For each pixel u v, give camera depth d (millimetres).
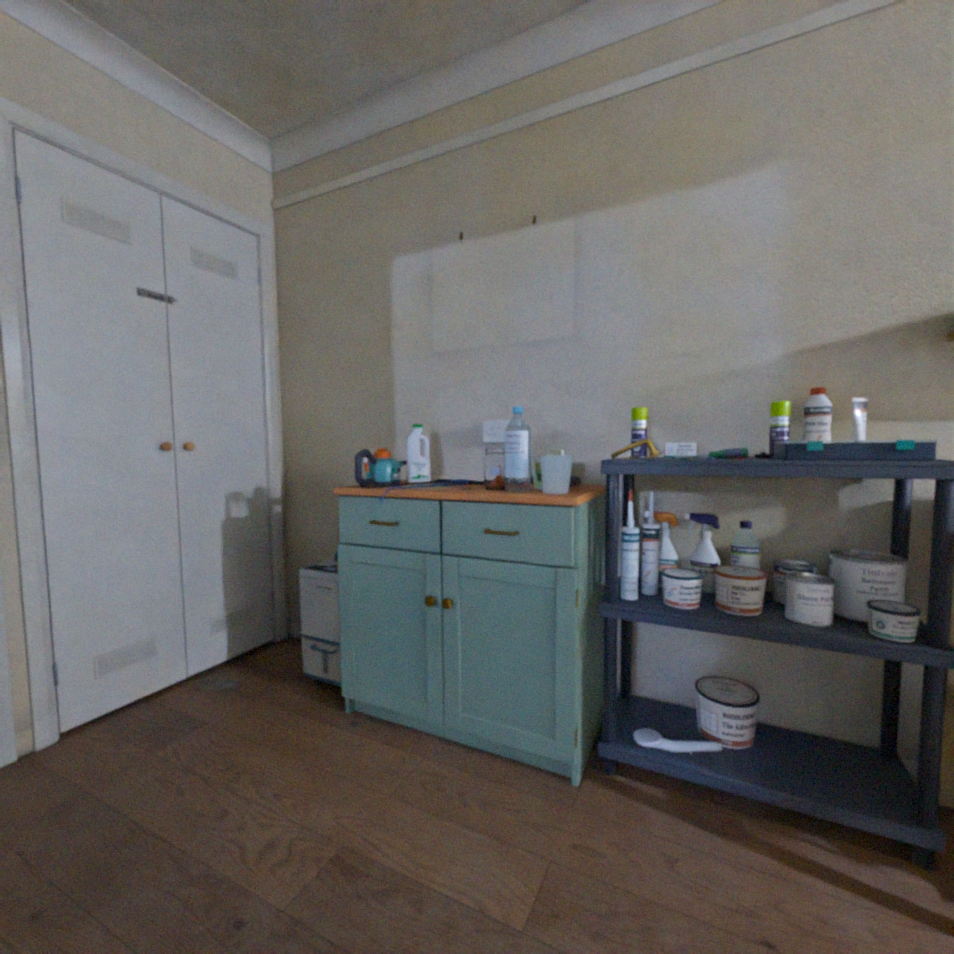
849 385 1397
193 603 2071
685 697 1663
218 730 1695
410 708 1632
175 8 1569
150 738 1653
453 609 1526
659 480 1652
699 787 1389
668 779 1424
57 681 1638
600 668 1643
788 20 1390
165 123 1919
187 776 1459
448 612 1535
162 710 1829
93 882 1105
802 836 1213
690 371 1585
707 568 1486
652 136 1587
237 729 1700
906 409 1342
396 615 1640
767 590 1528
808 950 941
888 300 1344
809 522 1464
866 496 1397
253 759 1535
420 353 2056
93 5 1555
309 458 2395
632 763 1398
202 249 2068
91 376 1715
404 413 2115
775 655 1530
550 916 1014
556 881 1095
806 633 1180
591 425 1745
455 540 1504
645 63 1581
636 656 1730
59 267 1624
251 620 2334
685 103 1537
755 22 1438
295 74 1852
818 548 1458
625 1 1548
